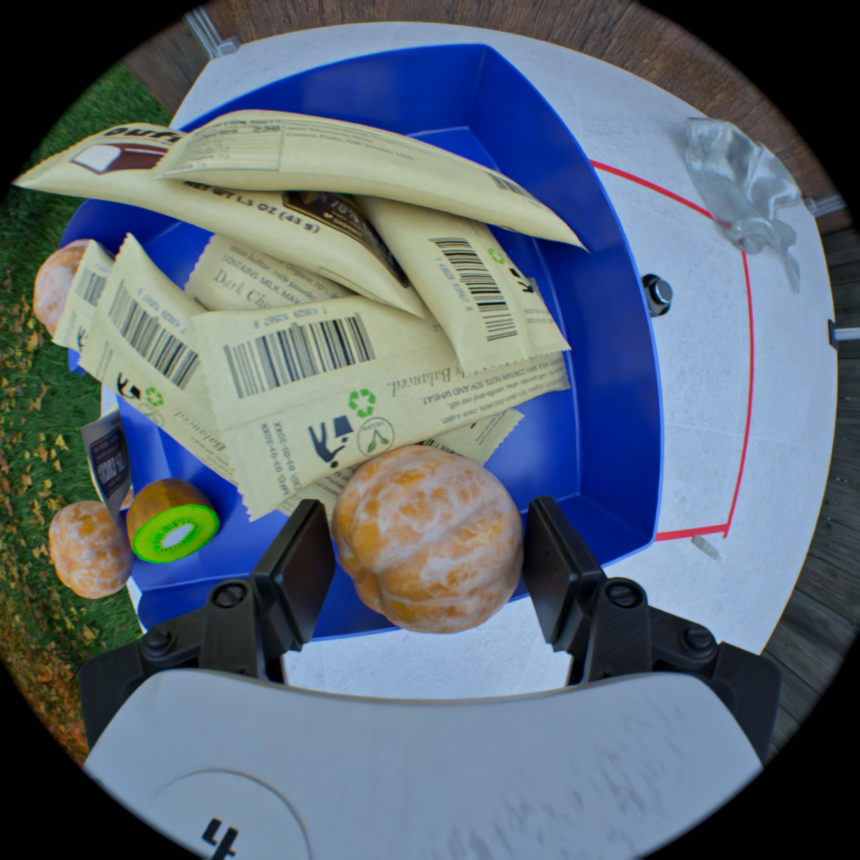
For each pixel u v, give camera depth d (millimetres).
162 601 149
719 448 318
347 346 90
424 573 74
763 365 306
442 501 81
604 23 158
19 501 1021
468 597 78
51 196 774
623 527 124
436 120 134
